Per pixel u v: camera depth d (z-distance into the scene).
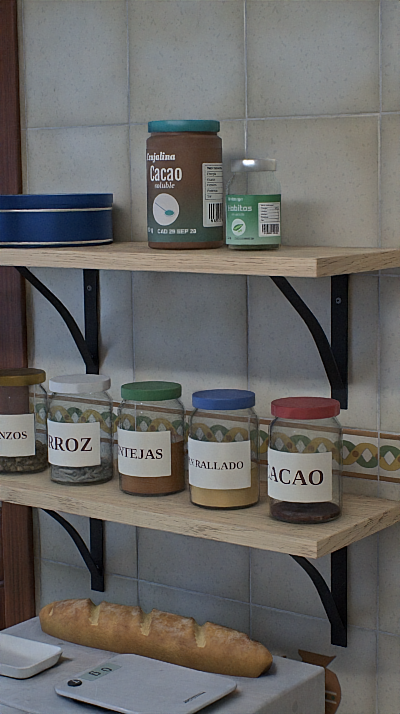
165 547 1.913
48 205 1.730
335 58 1.654
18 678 1.697
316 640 1.776
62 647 1.815
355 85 1.642
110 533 1.973
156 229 1.651
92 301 1.934
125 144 1.868
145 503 1.674
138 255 1.595
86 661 1.761
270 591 1.812
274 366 1.764
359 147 1.649
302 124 1.693
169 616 1.771
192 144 1.623
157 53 1.816
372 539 1.705
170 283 1.850
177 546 1.899
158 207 1.644
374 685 1.730
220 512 1.624
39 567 2.071
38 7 1.934
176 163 1.625
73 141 1.925
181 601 1.907
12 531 2.078
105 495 1.719
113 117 1.875
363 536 1.579
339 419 1.713
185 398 1.859
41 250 1.688
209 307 1.815
